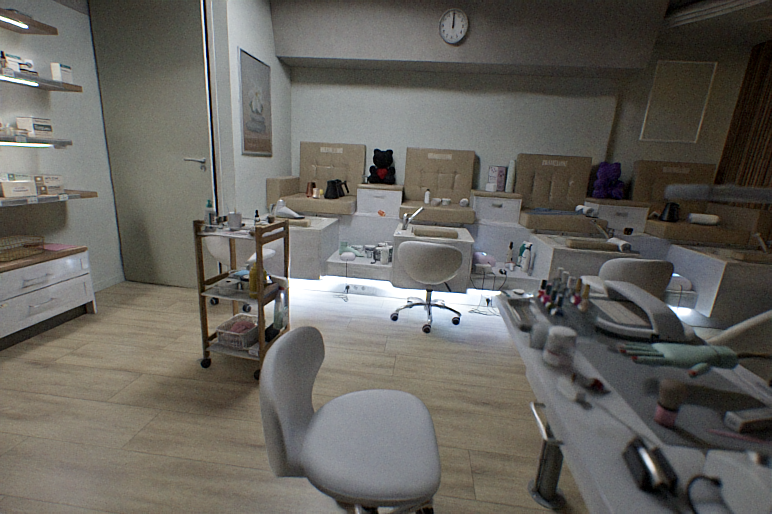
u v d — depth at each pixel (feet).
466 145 13.033
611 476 1.764
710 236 10.658
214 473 4.582
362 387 6.492
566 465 5.036
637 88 12.200
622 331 3.208
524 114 12.572
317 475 2.813
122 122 9.692
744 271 8.986
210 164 9.556
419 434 3.265
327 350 7.668
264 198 11.781
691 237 10.726
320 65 12.541
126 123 9.679
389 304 10.335
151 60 9.143
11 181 7.175
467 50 10.977
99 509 4.044
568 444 2.042
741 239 10.586
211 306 9.494
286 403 2.995
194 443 5.031
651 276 7.395
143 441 5.013
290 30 11.284
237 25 9.331
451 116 12.847
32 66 7.563
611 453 1.910
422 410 3.590
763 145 10.898
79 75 9.034
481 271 10.320
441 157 12.876
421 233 9.738
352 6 10.770
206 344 6.683
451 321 9.457
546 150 12.781
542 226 11.119
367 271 10.627
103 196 10.003
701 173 12.087
